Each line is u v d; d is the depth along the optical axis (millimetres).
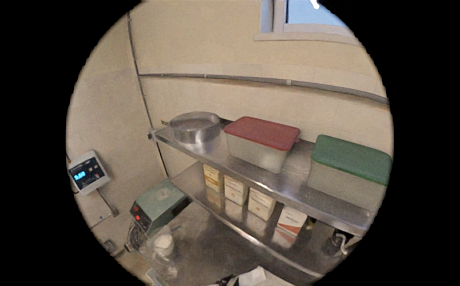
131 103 1337
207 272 848
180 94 944
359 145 403
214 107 810
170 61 864
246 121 575
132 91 1310
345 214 330
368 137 434
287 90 541
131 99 1325
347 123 462
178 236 1060
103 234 1365
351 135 468
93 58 938
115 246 1520
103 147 1228
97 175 1128
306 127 558
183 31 703
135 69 1106
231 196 775
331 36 378
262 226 667
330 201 369
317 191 403
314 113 518
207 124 797
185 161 1326
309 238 599
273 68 536
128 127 1379
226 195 801
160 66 947
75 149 1019
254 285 771
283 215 602
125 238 1637
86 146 1099
